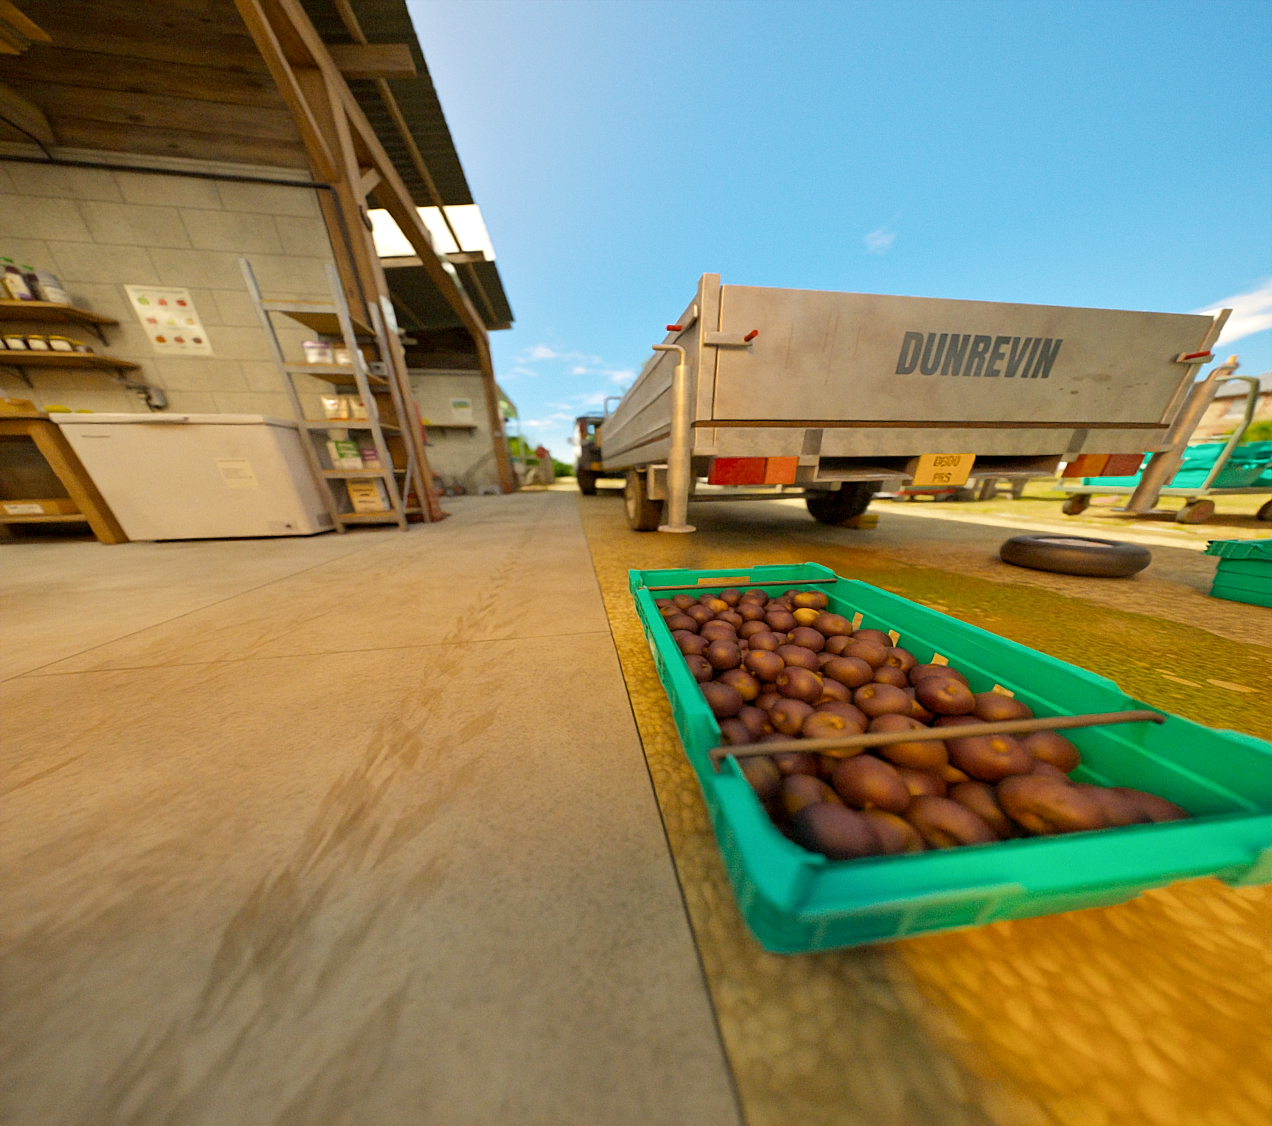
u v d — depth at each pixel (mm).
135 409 2163
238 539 2064
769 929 172
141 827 361
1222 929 271
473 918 283
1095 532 1888
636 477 1903
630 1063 212
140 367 2084
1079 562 1105
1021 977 248
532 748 458
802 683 373
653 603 530
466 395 5648
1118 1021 228
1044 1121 193
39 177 1756
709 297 757
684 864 320
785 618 561
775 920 166
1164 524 2095
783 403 871
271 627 841
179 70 1699
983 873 180
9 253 1839
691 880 308
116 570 1395
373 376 2092
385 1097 202
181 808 381
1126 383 991
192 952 265
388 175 2406
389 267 3611
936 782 297
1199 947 262
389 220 3222
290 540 2006
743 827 195
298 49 1673
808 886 174
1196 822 204
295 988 246
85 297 1943
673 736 476
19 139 1708
